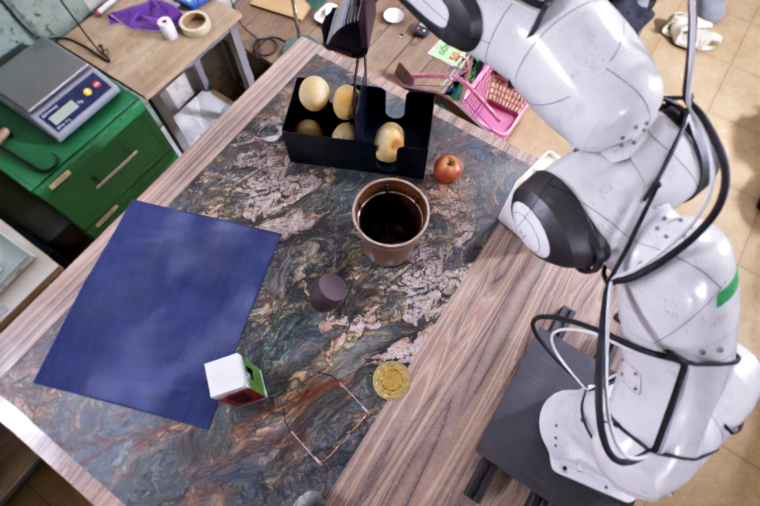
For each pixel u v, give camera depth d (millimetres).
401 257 1025
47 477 1713
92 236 1562
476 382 971
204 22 1579
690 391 487
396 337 1006
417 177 1164
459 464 907
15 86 1348
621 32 401
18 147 1364
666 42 2640
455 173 1112
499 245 1099
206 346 992
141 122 1485
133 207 1128
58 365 973
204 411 939
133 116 1447
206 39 1547
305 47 1349
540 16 412
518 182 1004
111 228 1106
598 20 403
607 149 439
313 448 915
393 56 1970
